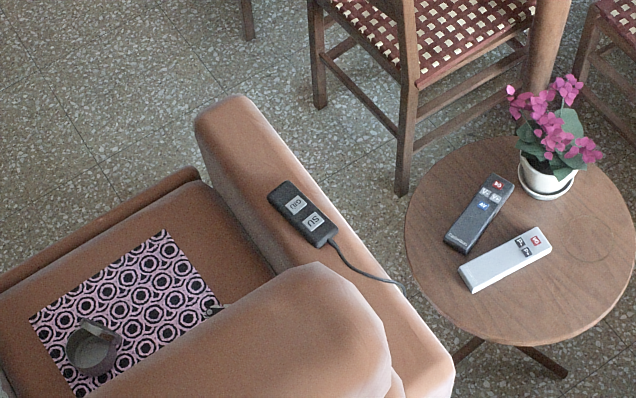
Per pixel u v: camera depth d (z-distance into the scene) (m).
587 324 1.492
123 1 2.588
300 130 2.356
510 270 1.523
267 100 2.403
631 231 1.566
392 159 2.304
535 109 1.465
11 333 1.620
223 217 1.718
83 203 2.285
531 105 1.479
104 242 1.697
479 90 2.390
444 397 1.482
